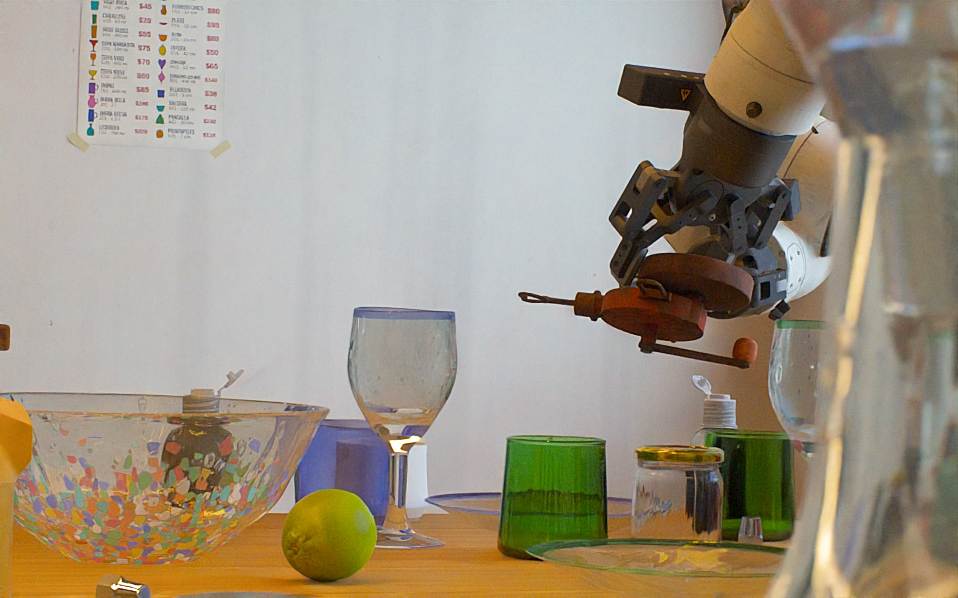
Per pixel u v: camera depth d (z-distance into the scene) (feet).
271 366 14.859
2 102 14.332
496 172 15.311
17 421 4.101
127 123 14.562
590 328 15.520
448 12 15.204
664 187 5.301
